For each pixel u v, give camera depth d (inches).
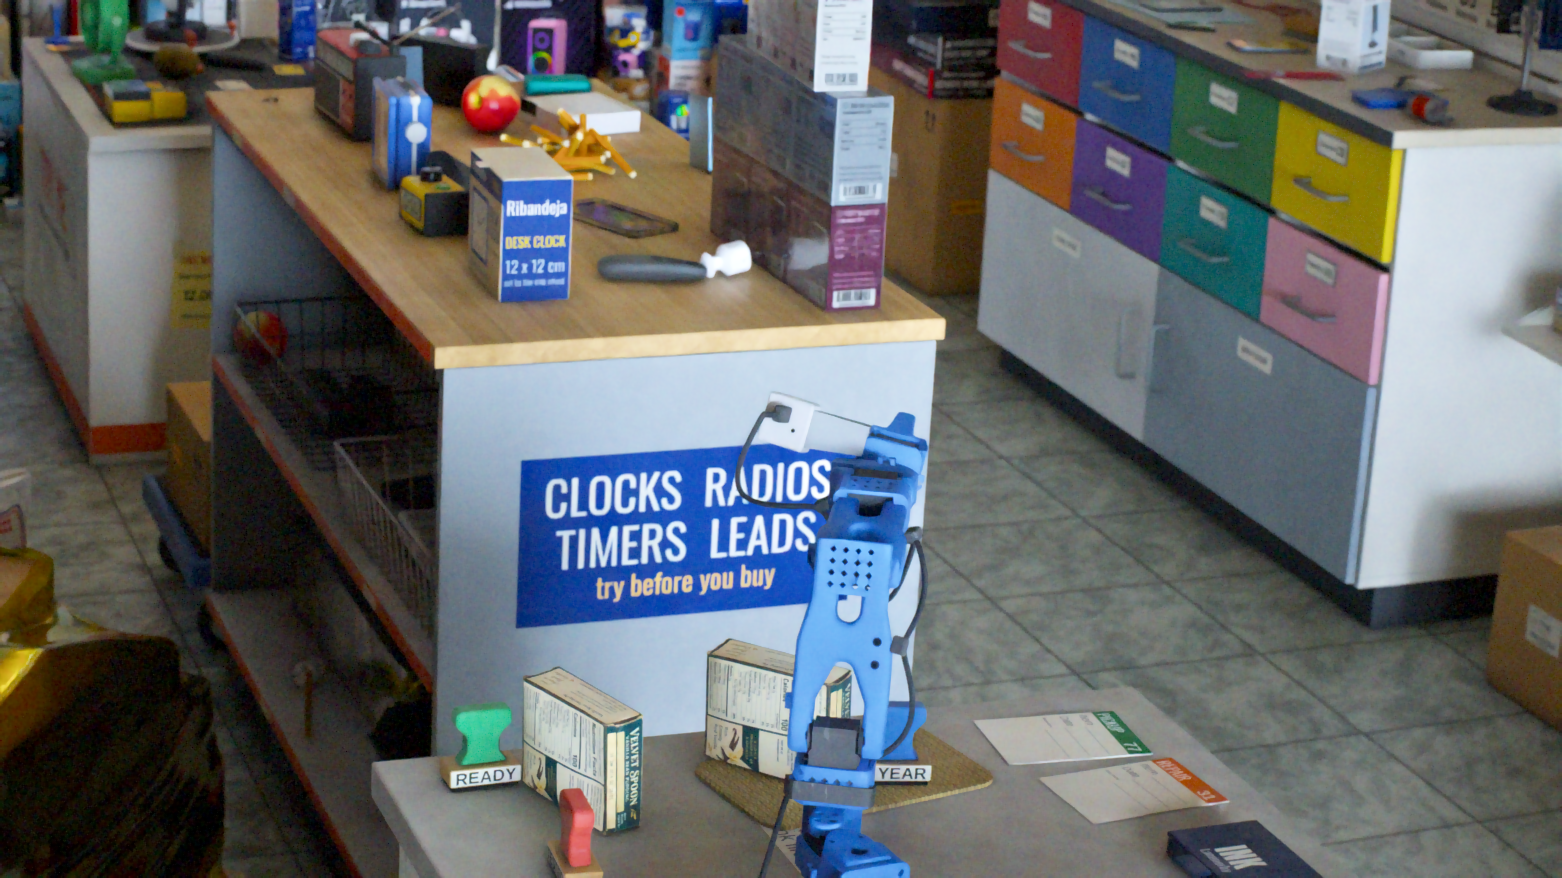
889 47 283.13
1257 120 212.22
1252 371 214.86
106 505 219.43
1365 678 197.79
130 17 301.99
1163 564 216.50
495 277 142.55
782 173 146.27
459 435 136.65
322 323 182.46
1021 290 249.32
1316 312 206.24
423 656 142.79
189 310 226.31
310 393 173.75
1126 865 88.97
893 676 147.05
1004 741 96.98
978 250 279.48
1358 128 198.59
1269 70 211.27
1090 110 236.03
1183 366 224.35
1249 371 215.26
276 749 178.41
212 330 185.13
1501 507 206.19
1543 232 200.94
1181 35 221.71
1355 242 201.04
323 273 186.09
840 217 141.58
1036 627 204.49
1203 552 219.06
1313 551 208.17
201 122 225.01
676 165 168.43
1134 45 228.63
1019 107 247.73
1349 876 88.58
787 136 145.43
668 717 143.90
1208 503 226.64
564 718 90.30
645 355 138.34
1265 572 215.65
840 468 88.92
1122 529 223.02
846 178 141.11
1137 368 231.15
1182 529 223.45
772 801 92.05
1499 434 204.41
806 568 143.89
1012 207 250.03
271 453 170.52
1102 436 242.32
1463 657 201.65
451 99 179.71
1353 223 201.14
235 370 182.51
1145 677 196.94
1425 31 224.05
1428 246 198.34
